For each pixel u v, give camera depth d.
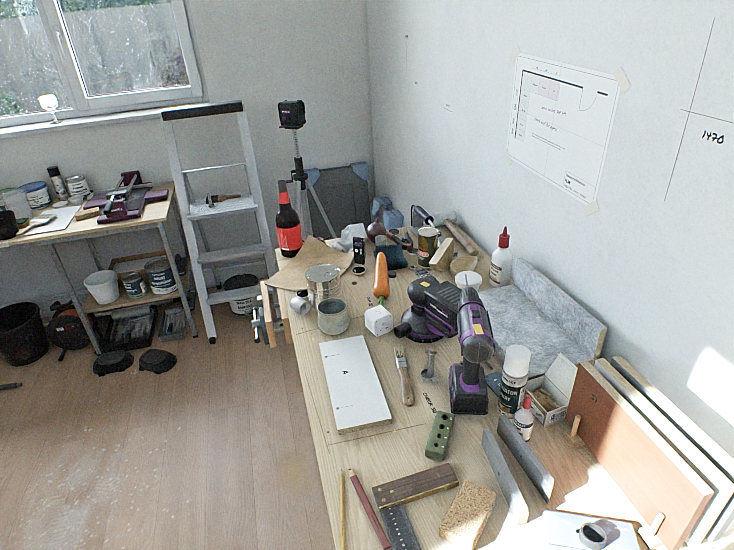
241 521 1.730
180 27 2.493
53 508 1.805
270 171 2.908
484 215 1.642
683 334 0.893
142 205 2.390
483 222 1.659
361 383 1.100
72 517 1.769
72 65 2.450
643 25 0.849
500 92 1.387
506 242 1.370
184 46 2.544
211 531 1.701
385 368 1.165
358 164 2.975
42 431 2.153
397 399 1.074
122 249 2.914
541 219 1.302
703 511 0.693
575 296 1.213
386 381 1.126
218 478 1.896
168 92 2.639
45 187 2.500
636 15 0.860
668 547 0.728
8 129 2.465
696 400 0.887
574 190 1.137
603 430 0.851
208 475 1.910
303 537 1.666
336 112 2.829
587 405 0.888
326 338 1.280
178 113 2.337
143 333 2.757
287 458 1.964
